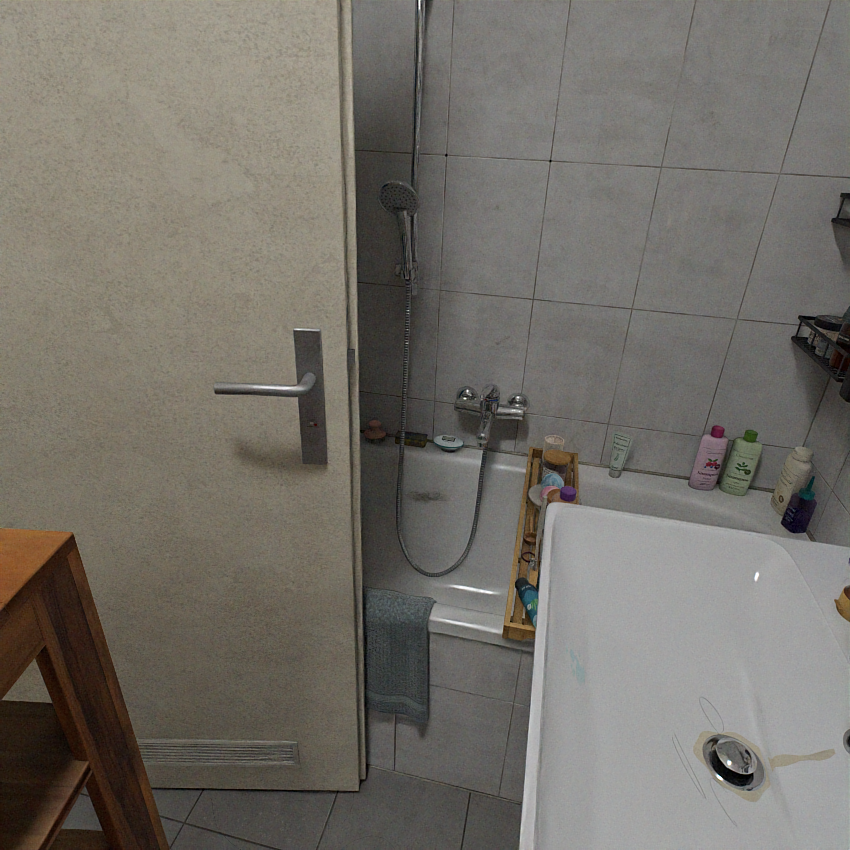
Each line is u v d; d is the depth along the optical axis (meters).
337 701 1.183
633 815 0.571
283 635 1.095
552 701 0.623
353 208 0.768
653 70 1.241
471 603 1.731
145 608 1.060
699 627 0.784
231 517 0.967
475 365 1.630
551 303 1.507
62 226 0.751
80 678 0.516
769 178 1.282
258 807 1.299
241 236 0.758
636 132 1.298
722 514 1.507
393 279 1.571
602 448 1.659
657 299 1.446
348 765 1.281
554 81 1.289
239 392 0.792
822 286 1.353
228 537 0.986
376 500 1.768
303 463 0.912
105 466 0.919
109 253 0.767
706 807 0.588
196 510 0.960
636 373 1.541
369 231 1.528
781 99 1.215
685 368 1.507
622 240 1.403
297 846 1.232
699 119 1.261
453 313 1.577
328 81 0.679
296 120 0.697
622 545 0.860
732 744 0.636
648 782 0.604
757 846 0.556
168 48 0.662
